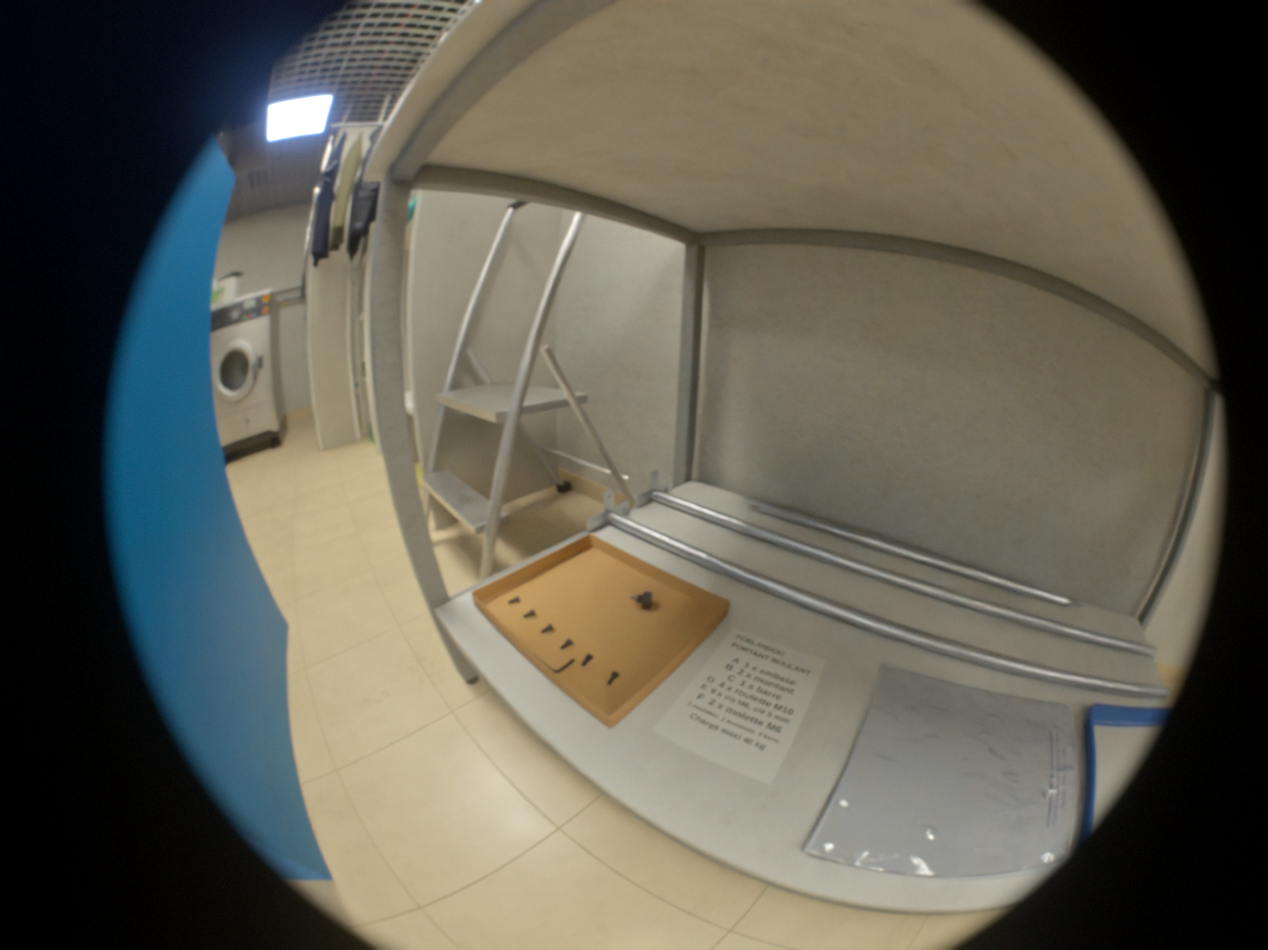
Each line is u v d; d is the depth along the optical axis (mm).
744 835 210
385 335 340
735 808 242
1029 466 502
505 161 341
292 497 1114
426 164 285
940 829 143
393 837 206
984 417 557
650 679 381
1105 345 294
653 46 142
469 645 424
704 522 804
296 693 361
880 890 106
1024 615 397
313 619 572
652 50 147
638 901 217
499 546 1034
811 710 356
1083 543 409
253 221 1316
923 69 88
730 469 989
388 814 244
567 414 1350
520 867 244
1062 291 315
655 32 123
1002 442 539
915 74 99
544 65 154
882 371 683
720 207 570
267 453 1624
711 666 434
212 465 294
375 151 204
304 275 999
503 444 700
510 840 286
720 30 116
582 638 468
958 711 286
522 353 1193
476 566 928
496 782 382
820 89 171
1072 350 368
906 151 226
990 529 588
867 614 478
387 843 189
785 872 161
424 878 160
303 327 2597
